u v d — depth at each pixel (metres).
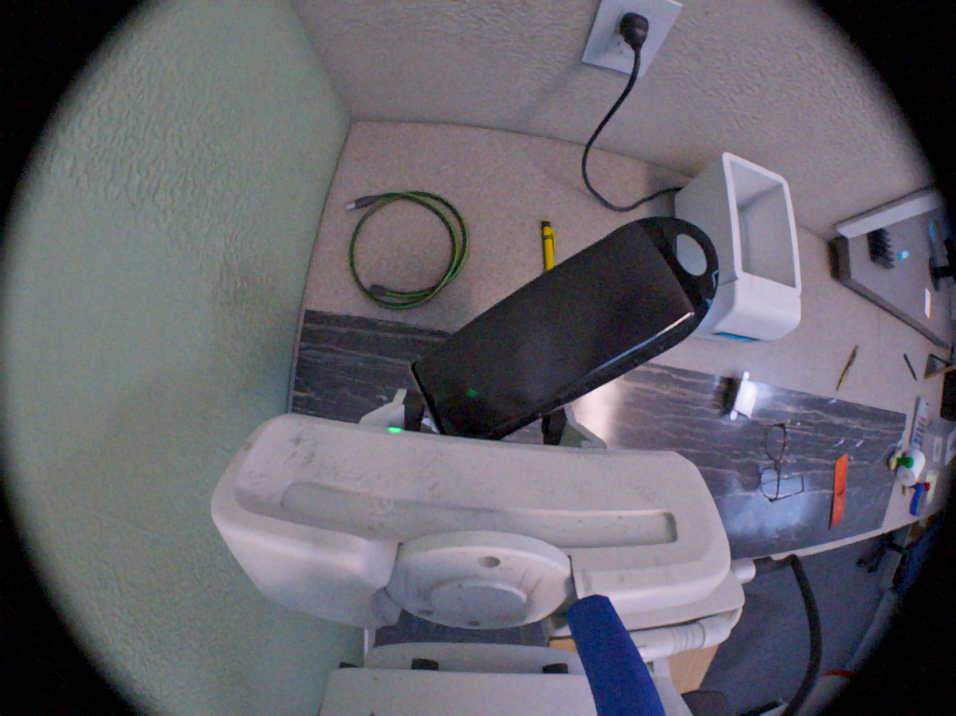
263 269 0.377
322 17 0.261
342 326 0.485
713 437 0.478
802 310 0.481
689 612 0.085
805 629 1.184
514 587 0.090
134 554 0.184
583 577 0.089
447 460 0.131
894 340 0.477
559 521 0.112
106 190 0.137
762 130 0.312
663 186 0.486
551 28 0.271
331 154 0.467
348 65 0.355
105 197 0.138
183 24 0.128
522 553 0.084
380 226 0.488
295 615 0.516
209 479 0.310
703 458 0.478
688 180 0.486
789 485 0.475
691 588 0.084
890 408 0.475
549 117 0.440
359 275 0.487
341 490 0.112
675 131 0.392
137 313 0.197
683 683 0.531
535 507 0.114
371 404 0.483
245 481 0.099
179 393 0.260
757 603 0.744
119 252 0.166
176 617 0.218
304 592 0.088
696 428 0.479
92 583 0.127
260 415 0.417
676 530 0.105
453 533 0.088
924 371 0.474
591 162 0.487
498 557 0.084
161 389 0.235
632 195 0.486
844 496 0.467
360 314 0.486
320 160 0.441
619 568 0.091
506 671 0.054
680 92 0.313
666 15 0.205
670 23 0.213
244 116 0.257
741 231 0.440
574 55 0.306
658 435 0.479
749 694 1.179
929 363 0.474
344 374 0.484
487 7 0.253
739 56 0.218
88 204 0.125
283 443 0.125
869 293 0.436
